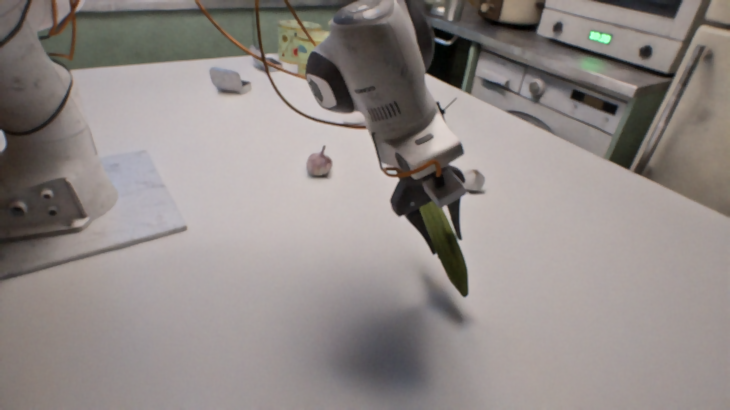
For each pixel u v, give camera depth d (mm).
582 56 1409
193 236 739
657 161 1149
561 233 839
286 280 672
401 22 463
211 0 1639
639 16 1290
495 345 604
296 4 1822
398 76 472
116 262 673
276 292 650
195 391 511
